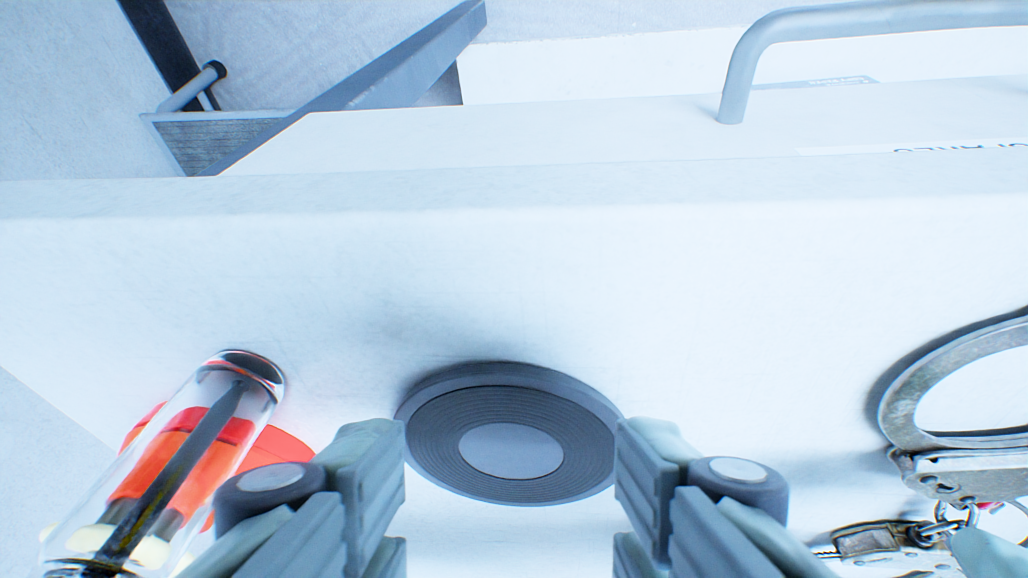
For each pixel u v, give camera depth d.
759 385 0.155
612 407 0.158
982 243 0.112
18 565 0.642
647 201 0.116
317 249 0.129
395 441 0.091
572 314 0.139
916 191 0.110
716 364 0.149
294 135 0.230
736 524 0.056
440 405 0.161
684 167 0.130
